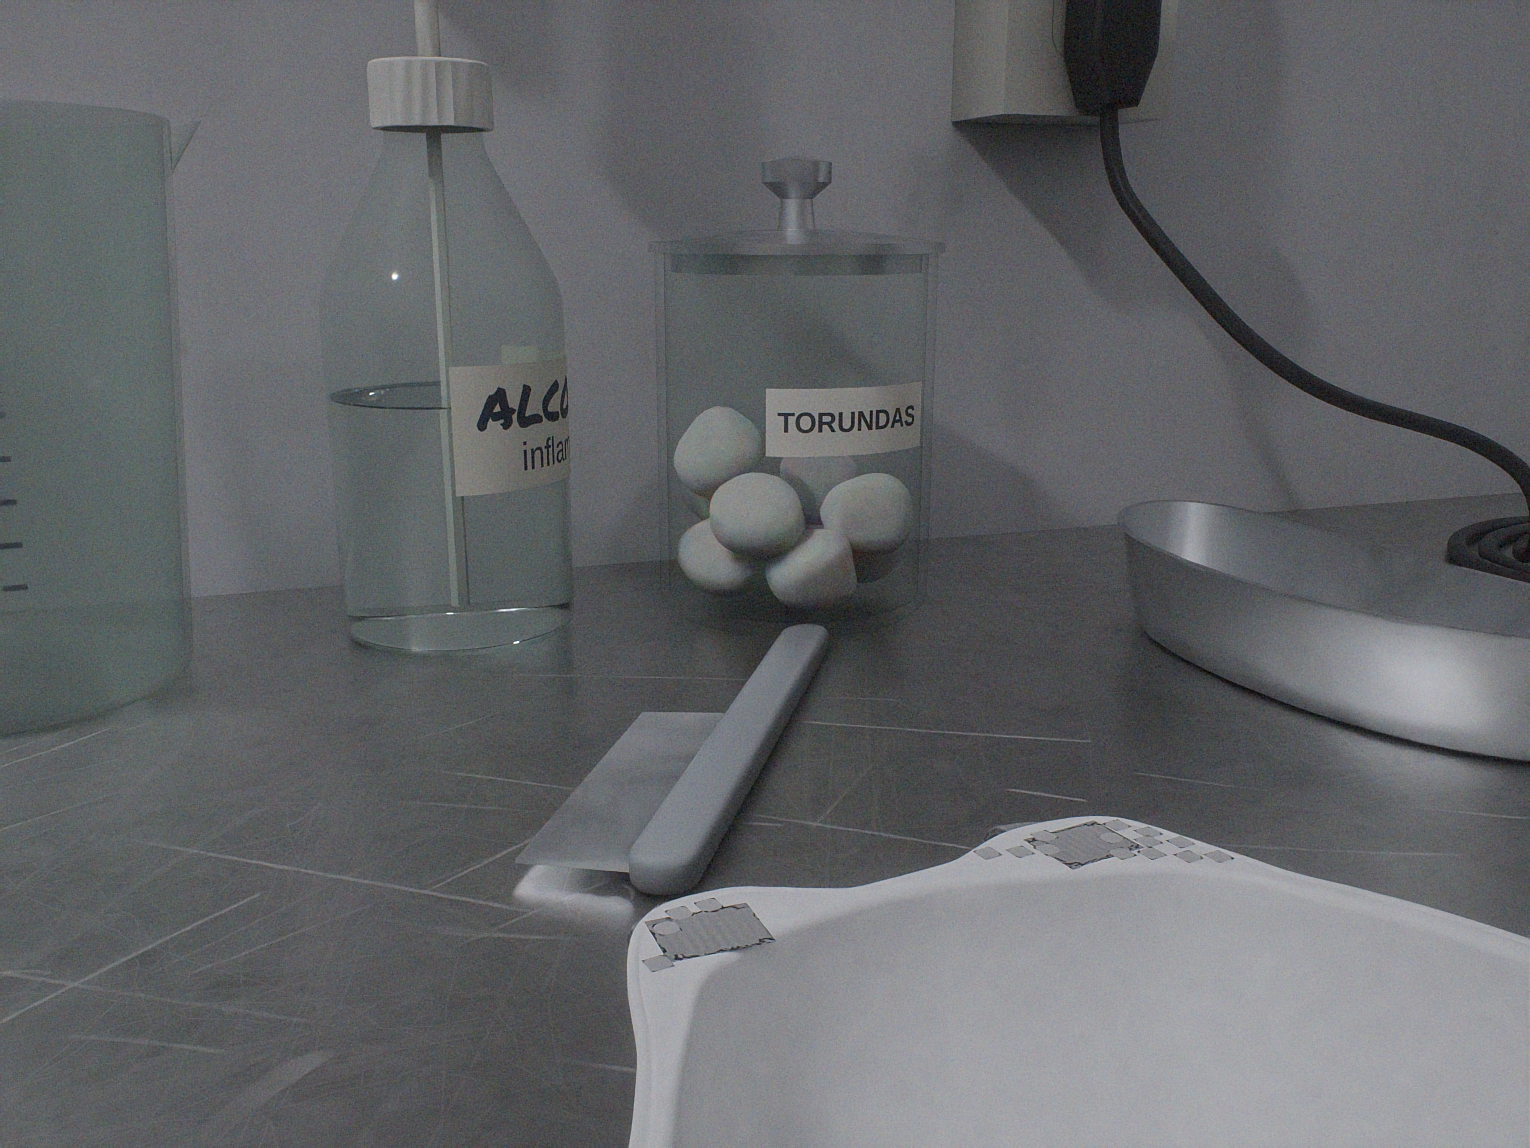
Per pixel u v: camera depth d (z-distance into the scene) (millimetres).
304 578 486
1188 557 452
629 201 490
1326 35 567
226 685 374
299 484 477
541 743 332
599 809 285
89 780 310
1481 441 486
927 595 466
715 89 490
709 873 266
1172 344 579
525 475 390
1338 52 570
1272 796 302
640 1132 113
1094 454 580
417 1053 208
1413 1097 148
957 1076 156
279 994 224
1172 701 362
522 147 474
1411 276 611
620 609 448
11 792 303
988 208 536
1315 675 343
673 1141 112
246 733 339
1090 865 160
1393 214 600
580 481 510
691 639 416
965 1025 157
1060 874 158
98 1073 203
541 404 391
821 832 284
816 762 321
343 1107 195
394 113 373
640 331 503
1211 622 371
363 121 455
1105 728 343
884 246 388
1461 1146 144
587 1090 199
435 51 381
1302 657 344
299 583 485
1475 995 145
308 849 276
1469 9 586
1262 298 588
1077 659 397
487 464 382
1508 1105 142
